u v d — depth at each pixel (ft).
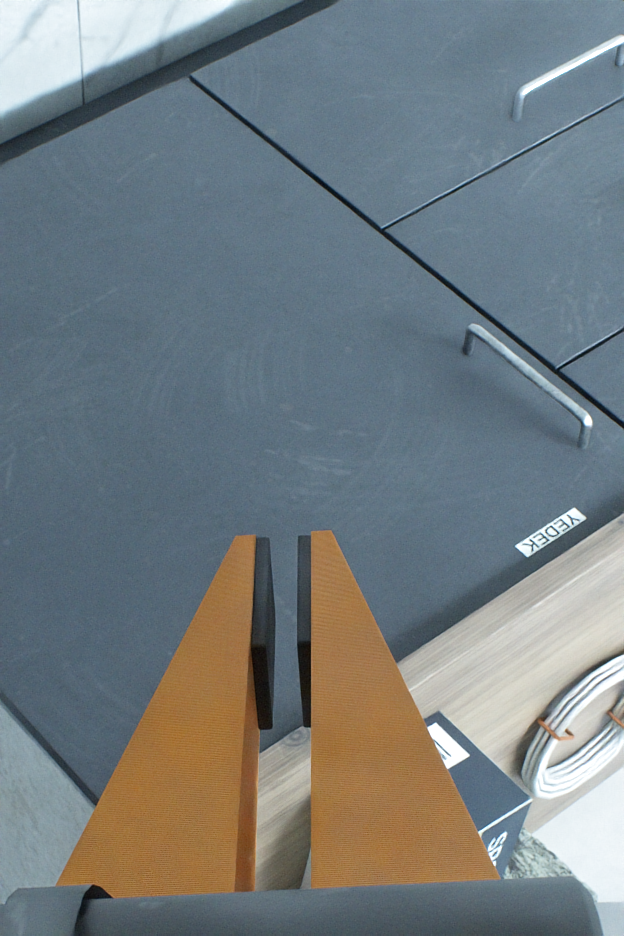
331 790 0.744
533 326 6.510
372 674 0.822
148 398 6.278
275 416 6.241
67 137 7.050
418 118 7.152
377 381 6.343
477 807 5.540
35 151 7.000
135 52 7.531
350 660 0.835
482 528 5.976
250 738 0.828
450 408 6.277
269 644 0.898
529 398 6.310
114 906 0.505
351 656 0.838
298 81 7.269
